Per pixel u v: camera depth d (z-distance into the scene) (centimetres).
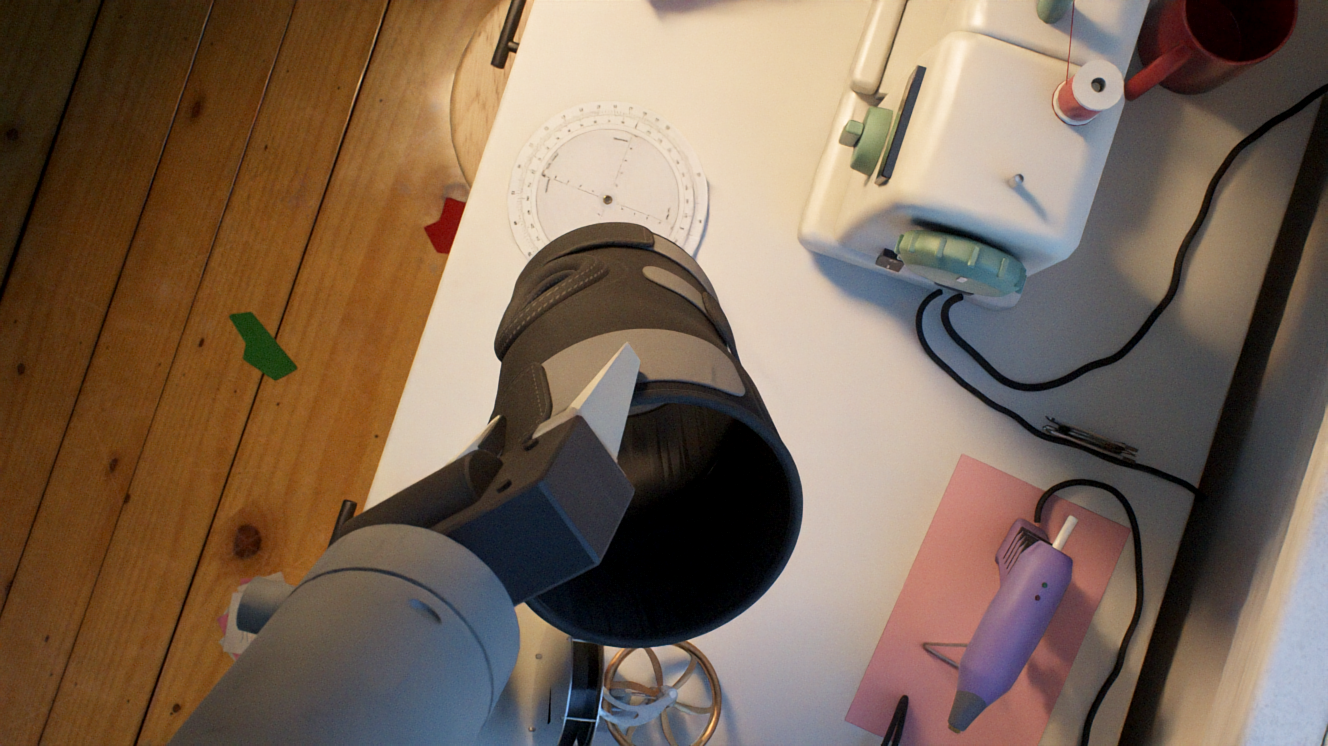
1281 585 87.1
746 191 111.1
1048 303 111.0
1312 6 111.9
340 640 42.0
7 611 185.0
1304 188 117.2
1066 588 100.2
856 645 110.0
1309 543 86.6
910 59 104.0
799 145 111.2
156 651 184.9
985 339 110.9
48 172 186.8
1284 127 111.6
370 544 46.8
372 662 41.6
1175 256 111.2
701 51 111.4
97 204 186.7
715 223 111.0
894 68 104.0
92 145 187.0
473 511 49.4
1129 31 83.3
